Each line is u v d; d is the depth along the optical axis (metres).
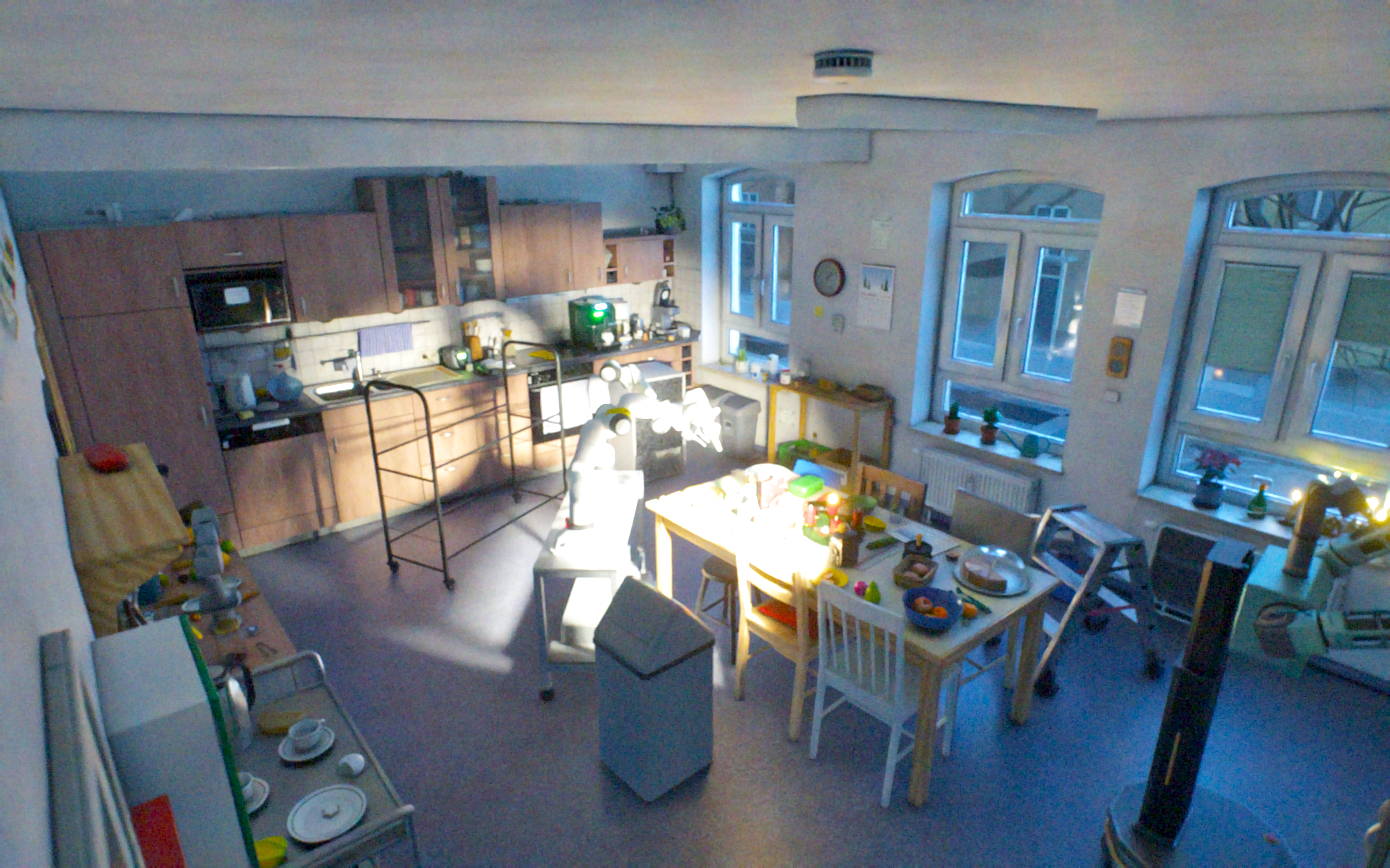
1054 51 1.377
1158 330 4.247
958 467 5.266
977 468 5.158
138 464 1.919
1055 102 2.737
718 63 1.514
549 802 3.200
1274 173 3.711
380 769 2.192
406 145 3.517
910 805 3.167
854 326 5.864
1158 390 4.326
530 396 6.129
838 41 1.235
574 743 3.522
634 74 1.703
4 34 1.114
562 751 3.475
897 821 3.092
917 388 5.593
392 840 1.992
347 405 5.252
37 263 4.099
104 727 1.132
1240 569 2.343
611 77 1.763
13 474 0.841
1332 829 3.033
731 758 3.425
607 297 7.025
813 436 6.218
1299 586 2.245
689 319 7.360
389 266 5.448
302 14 0.974
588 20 1.030
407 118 3.476
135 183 4.733
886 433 5.780
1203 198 4.048
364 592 4.768
